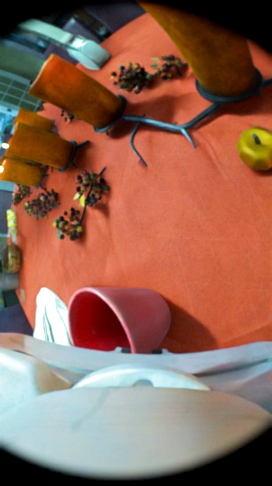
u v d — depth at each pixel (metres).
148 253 0.218
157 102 0.215
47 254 0.470
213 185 0.160
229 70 0.079
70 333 0.173
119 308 0.126
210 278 0.158
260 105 0.107
